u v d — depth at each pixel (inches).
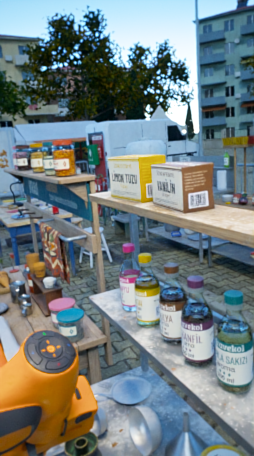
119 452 35.76
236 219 23.53
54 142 56.59
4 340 59.85
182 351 29.09
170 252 202.58
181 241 193.13
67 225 68.53
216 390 25.67
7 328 63.90
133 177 32.84
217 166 190.00
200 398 25.04
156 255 199.37
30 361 17.90
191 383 26.61
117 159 34.74
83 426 25.32
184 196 26.28
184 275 167.38
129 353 109.38
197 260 186.25
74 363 18.94
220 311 131.11
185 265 180.46
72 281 171.46
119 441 37.08
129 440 37.11
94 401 23.53
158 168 29.08
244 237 20.45
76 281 170.85
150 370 48.12
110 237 245.13
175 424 38.70
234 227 21.60
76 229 64.09
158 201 30.07
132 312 38.39
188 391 26.26
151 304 34.19
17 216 173.90
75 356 19.29
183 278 163.70
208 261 183.20
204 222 23.48
